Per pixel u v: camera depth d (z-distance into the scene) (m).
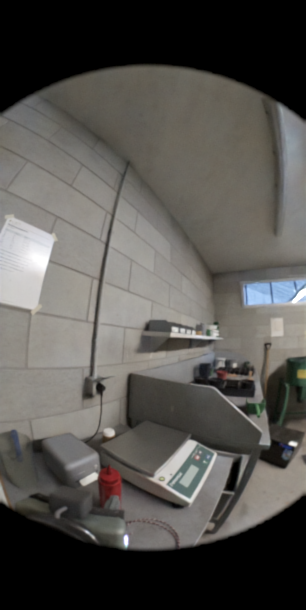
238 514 0.391
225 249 2.062
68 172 0.560
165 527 0.148
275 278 2.272
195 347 1.855
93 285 0.716
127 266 0.918
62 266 0.588
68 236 0.602
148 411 0.752
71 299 0.619
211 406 0.593
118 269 0.856
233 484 0.549
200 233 1.797
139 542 0.096
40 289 0.506
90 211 0.693
